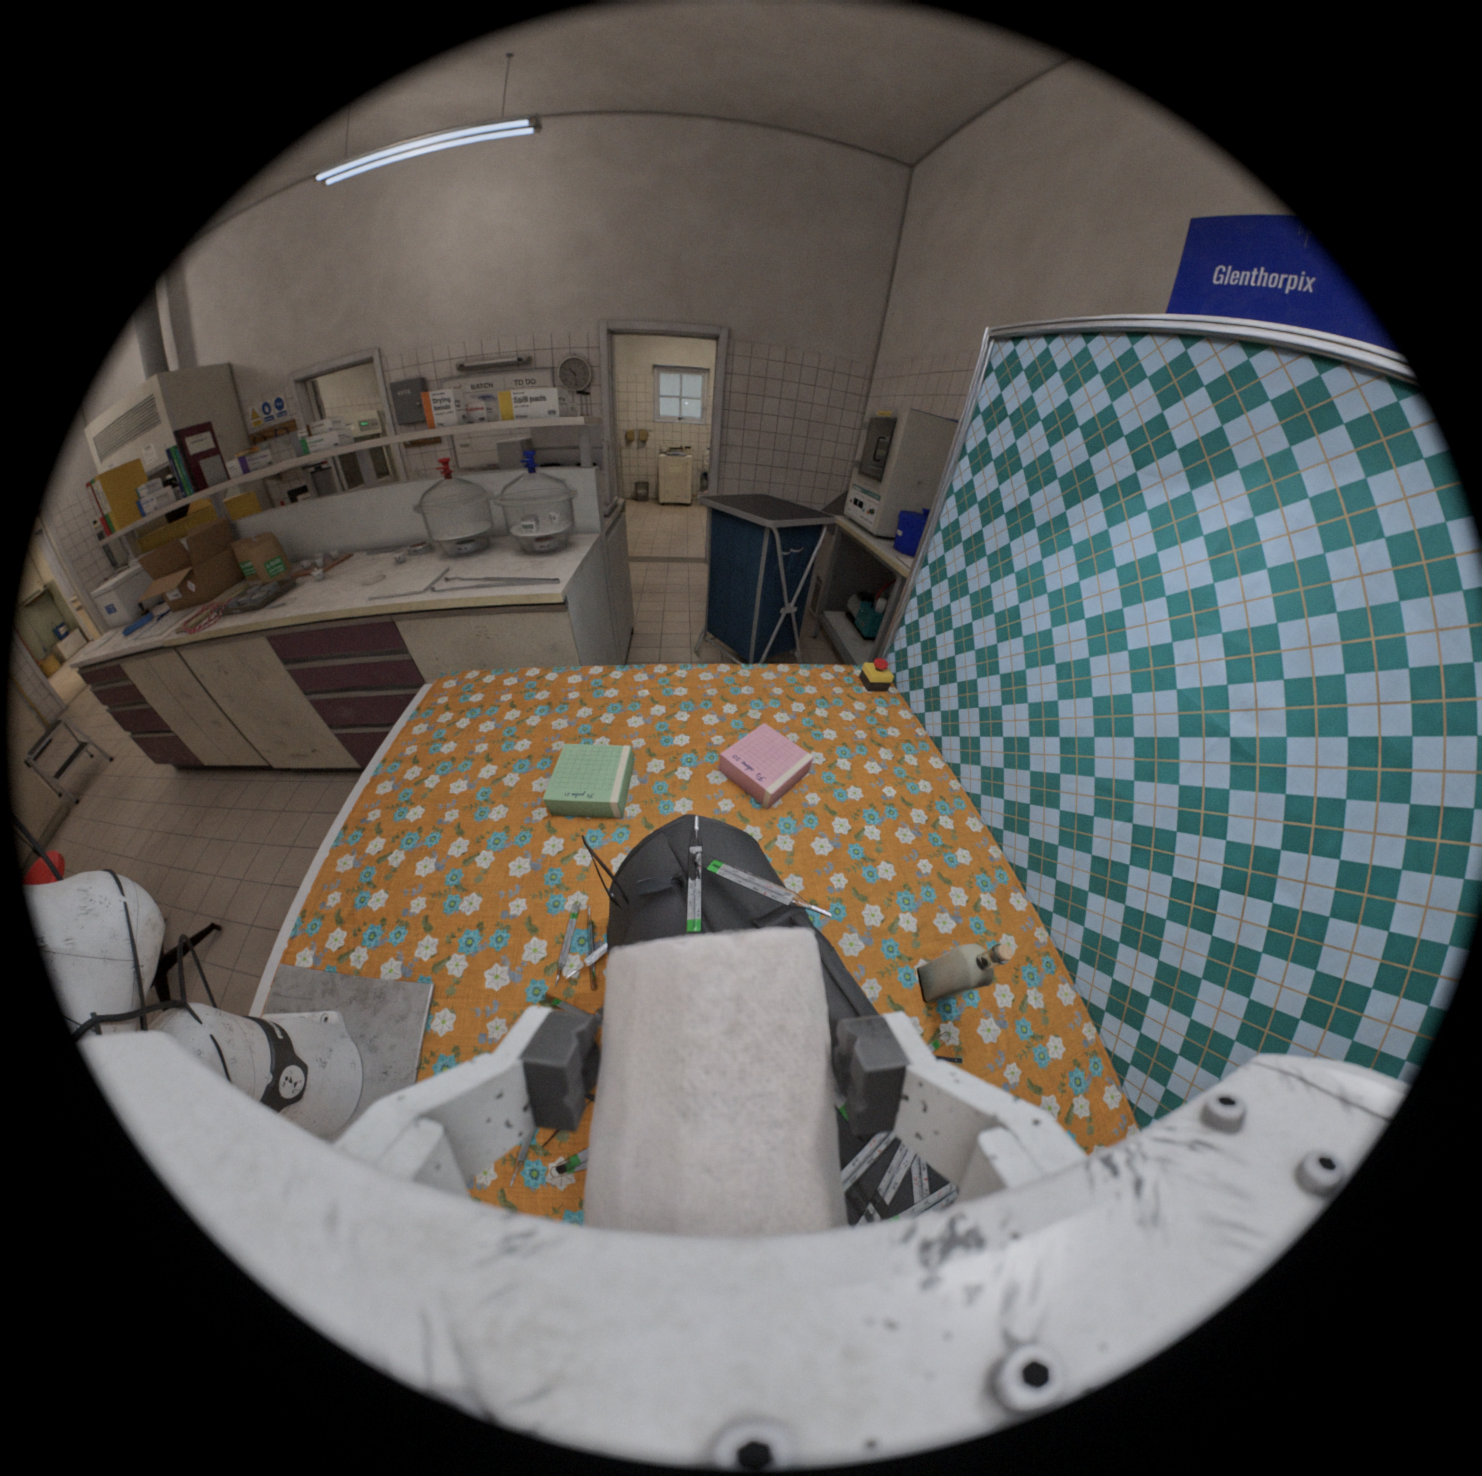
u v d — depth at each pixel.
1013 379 0.512
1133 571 0.393
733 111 1.048
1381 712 0.134
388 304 1.559
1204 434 0.257
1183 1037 0.286
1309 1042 0.143
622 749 0.688
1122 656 0.425
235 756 1.115
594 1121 0.054
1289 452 0.174
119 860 0.666
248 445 1.745
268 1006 0.286
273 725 1.068
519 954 0.449
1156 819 0.379
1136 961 0.379
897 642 1.018
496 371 2.192
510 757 0.703
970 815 0.722
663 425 5.308
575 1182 0.269
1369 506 0.114
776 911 0.272
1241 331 0.159
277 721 1.061
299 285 1.121
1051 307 1.054
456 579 1.007
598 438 1.499
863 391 2.754
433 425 0.950
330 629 0.897
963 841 0.673
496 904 0.493
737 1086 0.052
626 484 5.874
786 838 0.646
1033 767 0.591
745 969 0.066
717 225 1.738
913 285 1.890
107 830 0.705
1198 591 0.313
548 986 0.426
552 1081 0.050
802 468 3.200
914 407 2.204
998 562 0.638
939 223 1.446
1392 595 0.113
